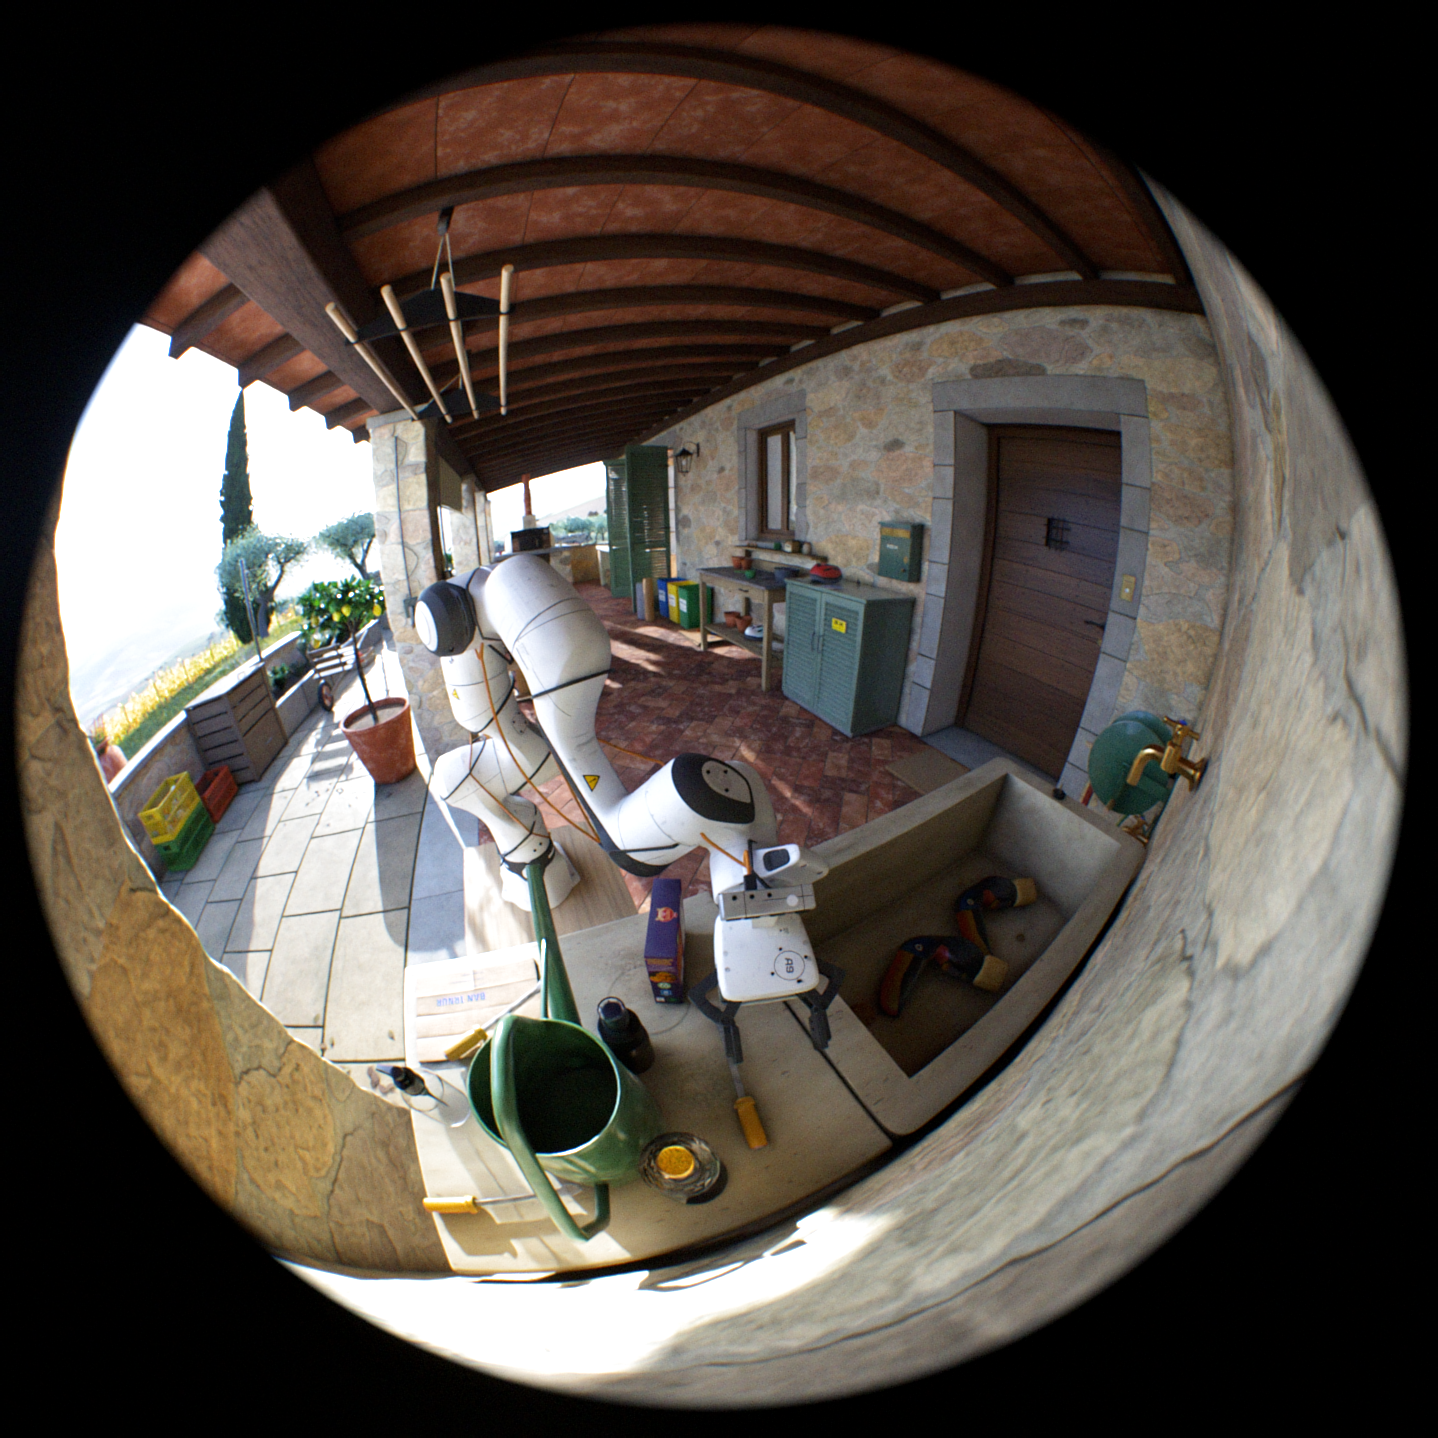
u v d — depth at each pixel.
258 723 2.330
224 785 1.883
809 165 0.516
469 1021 0.439
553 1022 0.306
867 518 2.799
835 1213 0.167
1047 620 2.125
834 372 2.565
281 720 2.782
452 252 0.671
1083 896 0.755
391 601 1.969
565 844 1.029
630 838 0.471
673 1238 0.205
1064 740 2.156
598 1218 0.189
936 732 2.883
